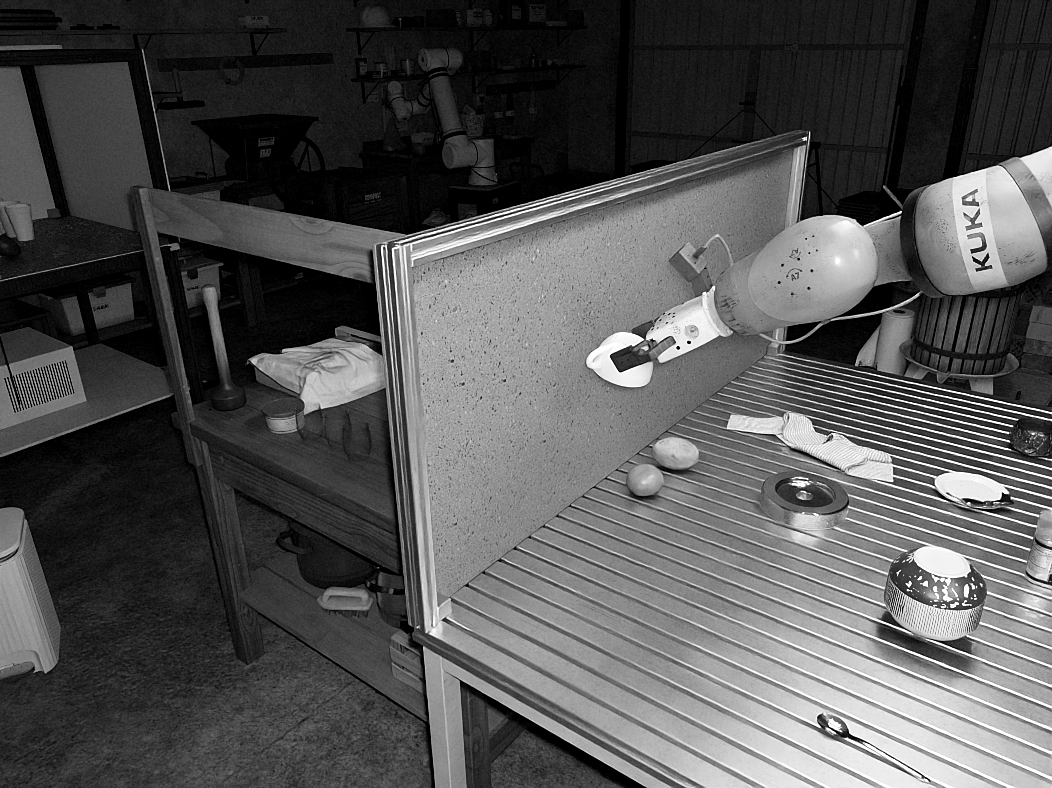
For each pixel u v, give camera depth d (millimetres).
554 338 1318
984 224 863
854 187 6352
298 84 5286
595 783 1847
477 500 1252
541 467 1381
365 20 5396
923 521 1425
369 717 2035
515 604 1234
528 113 7194
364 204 5255
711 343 1848
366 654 1908
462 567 1262
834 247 962
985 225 863
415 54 6006
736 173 1738
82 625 2371
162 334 1823
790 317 1032
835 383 1983
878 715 1025
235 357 4337
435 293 1064
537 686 1079
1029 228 846
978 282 900
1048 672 1088
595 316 1406
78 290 3762
